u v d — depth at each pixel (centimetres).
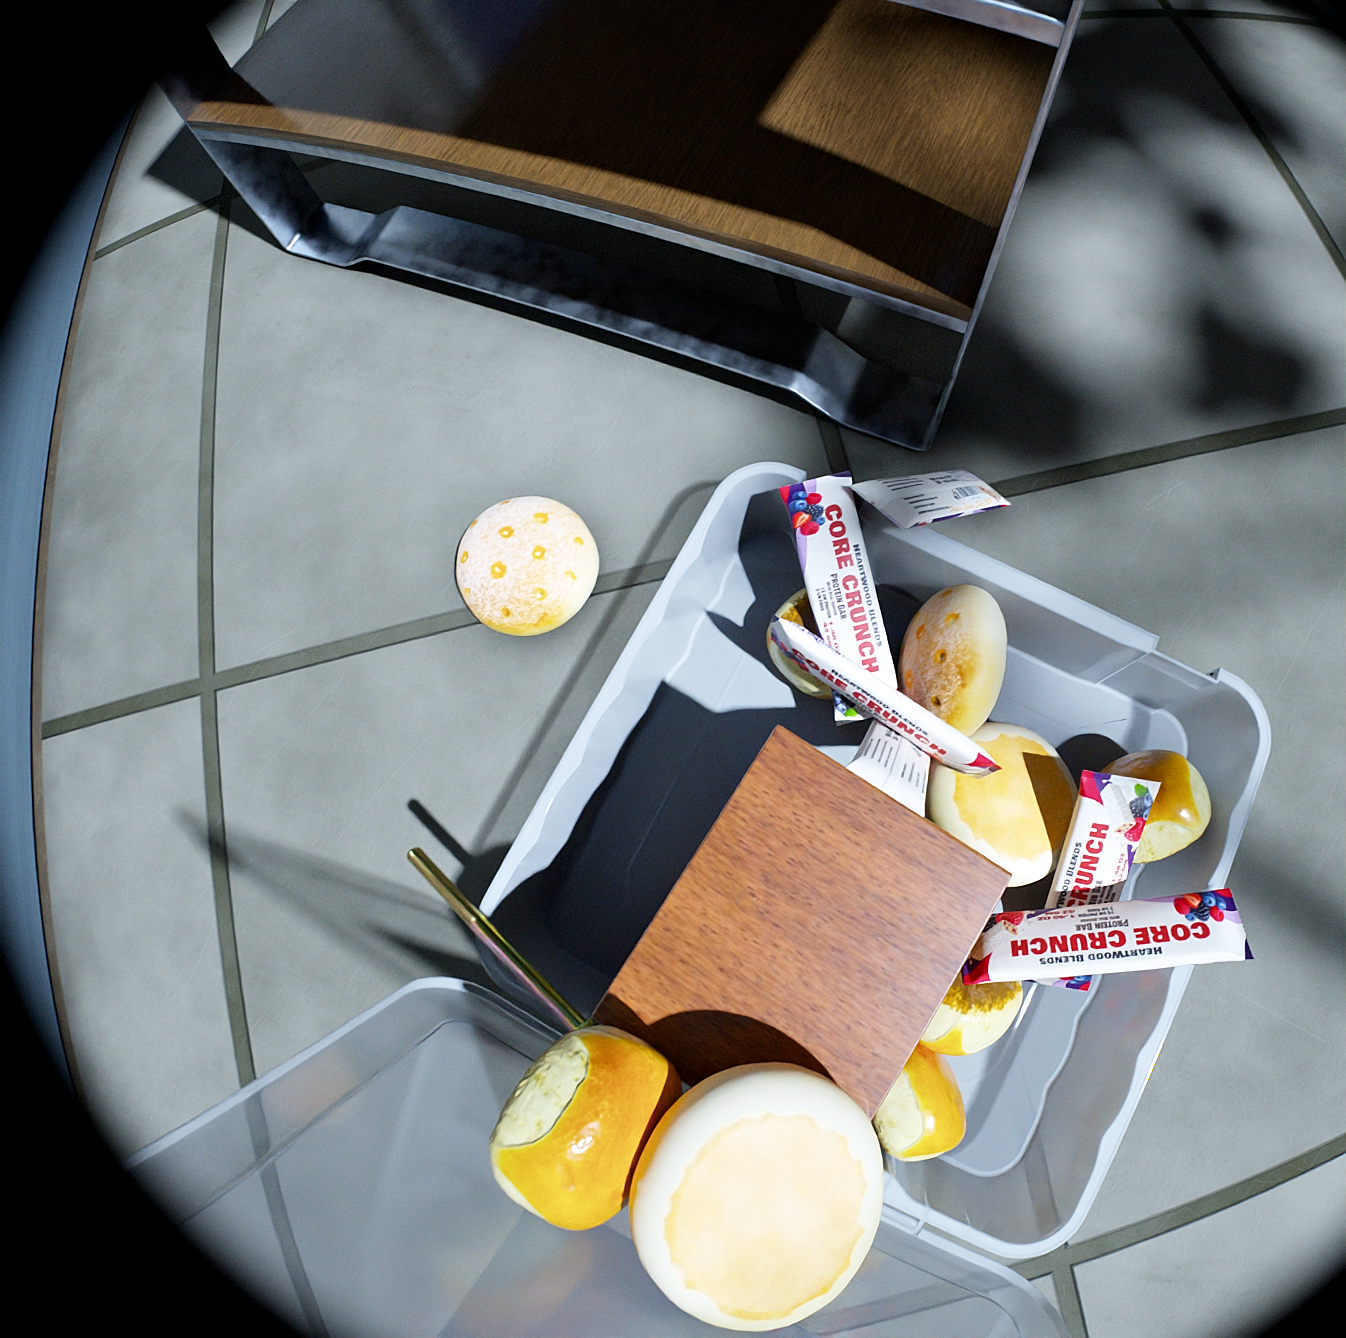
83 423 56.9
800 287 58.0
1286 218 59.7
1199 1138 42.1
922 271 39.0
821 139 41.6
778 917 31.6
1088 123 62.5
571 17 45.2
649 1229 23.8
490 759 49.0
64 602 52.6
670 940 31.4
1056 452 54.0
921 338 56.6
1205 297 57.4
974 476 51.6
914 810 34.6
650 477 54.0
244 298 59.5
